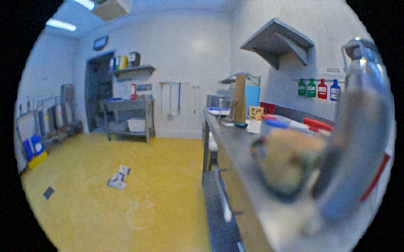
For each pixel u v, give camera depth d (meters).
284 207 0.103
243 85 0.461
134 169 1.368
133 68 1.777
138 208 0.818
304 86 0.515
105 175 1.102
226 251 0.395
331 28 0.167
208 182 1.003
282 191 0.123
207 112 0.753
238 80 0.498
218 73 2.243
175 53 2.023
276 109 0.812
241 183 0.165
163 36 1.853
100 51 1.681
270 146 0.140
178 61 2.089
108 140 2.081
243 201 0.148
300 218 0.079
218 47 2.050
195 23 1.809
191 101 2.391
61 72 1.166
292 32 0.358
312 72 0.461
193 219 0.813
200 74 2.224
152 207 0.871
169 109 2.402
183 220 0.792
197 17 1.752
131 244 0.450
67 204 0.415
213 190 0.906
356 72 0.074
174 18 1.710
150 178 1.263
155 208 0.868
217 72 2.235
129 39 1.746
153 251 0.455
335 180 0.067
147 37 1.807
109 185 0.966
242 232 0.178
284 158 0.115
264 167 0.156
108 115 4.646
